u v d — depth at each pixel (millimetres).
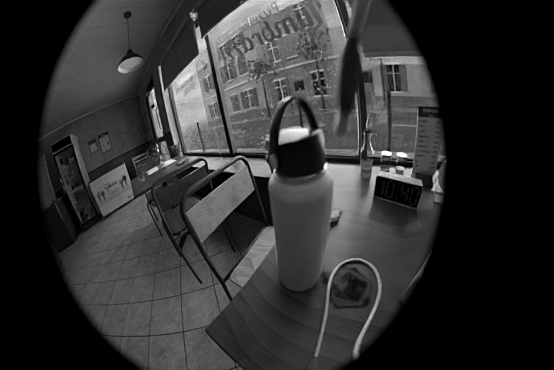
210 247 1329
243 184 728
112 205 2449
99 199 2196
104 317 518
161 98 2067
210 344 512
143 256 1277
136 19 935
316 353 92
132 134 3304
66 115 1515
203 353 456
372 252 191
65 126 1726
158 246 1425
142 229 1780
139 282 946
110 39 944
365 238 229
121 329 485
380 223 235
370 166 367
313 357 89
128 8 725
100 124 2537
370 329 83
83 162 2163
